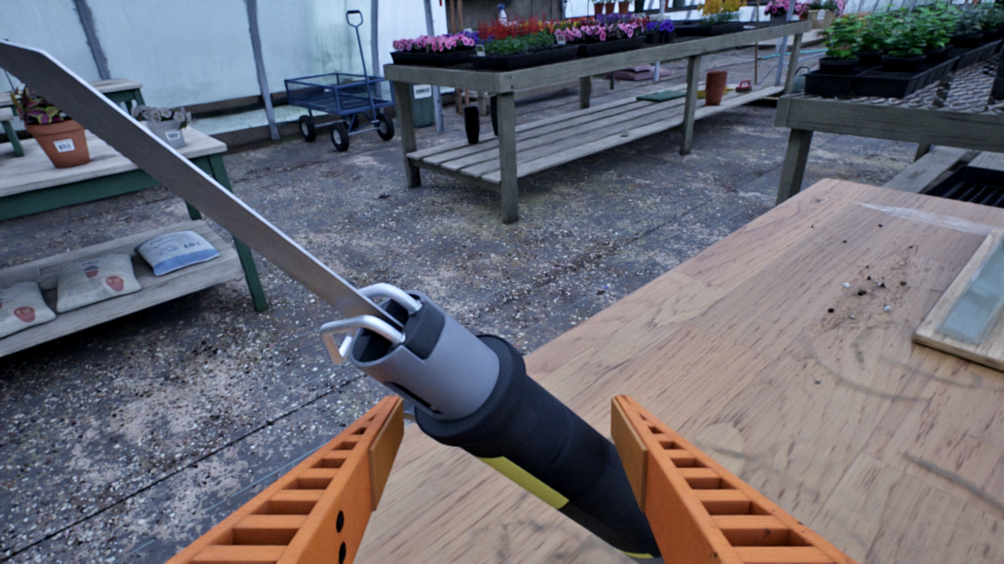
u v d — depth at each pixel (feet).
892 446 0.842
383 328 0.350
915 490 0.768
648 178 11.434
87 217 11.340
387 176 12.737
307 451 4.910
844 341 1.092
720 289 1.308
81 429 5.361
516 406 0.398
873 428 0.878
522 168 9.851
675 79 23.636
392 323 0.374
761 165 11.761
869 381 0.980
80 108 0.281
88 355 6.562
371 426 0.415
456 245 8.877
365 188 11.989
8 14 11.849
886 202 1.744
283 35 16.034
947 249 1.425
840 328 1.133
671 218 9.358
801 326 1.148
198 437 5.152
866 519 0.732
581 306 6.906
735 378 1.009
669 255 8.075
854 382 0.980
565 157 10.347
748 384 0.992
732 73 24.208
